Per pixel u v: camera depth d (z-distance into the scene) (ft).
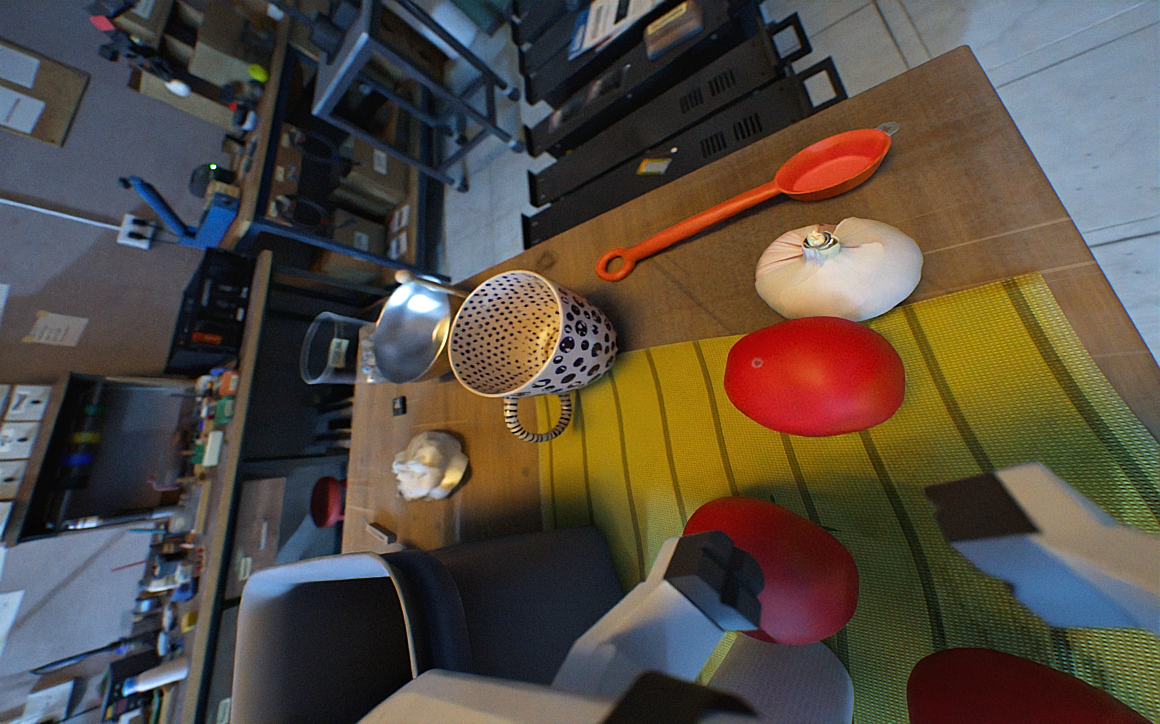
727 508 0.496
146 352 5.265
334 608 0.822
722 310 0.714
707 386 0.702
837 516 0.550
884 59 3.023
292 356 6.593
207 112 6.339
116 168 5.528
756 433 0.637
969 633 0.452
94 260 5.123
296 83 6.082
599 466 0.819
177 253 5.794
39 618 4.118
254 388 4.247
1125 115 2.196
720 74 2.147
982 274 0.502
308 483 6.282
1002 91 2.548
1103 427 0.417
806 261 0.474
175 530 3.636
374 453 1.486
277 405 6.243
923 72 0.583
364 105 8.411
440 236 7.147
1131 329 0.421
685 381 0.730
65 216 4.997
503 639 0.491
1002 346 0.476
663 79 2.501
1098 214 2.193
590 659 0.226
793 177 0.655
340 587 0.850
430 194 7.735
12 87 4.954
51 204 4.965
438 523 1.147
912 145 0.575
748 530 0.448
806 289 0.489
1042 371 0.452
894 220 0.573
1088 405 0.426
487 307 0.855
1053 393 0.443
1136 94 2.184
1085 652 0.399
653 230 0.846
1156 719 0.367
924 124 0.571
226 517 3.655
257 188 4.548
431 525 1.168
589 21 2.895
